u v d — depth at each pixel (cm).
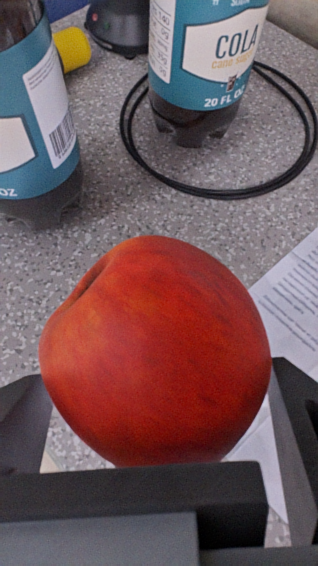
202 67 27.2
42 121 22.7
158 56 28.3
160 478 7.2
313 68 39.4
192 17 24.7
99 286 10.4
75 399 10.0
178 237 30.7
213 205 32.1
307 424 10.6
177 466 7.3
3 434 10.0
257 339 10.9
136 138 35.2
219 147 34.8
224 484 7.0
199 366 9.5
